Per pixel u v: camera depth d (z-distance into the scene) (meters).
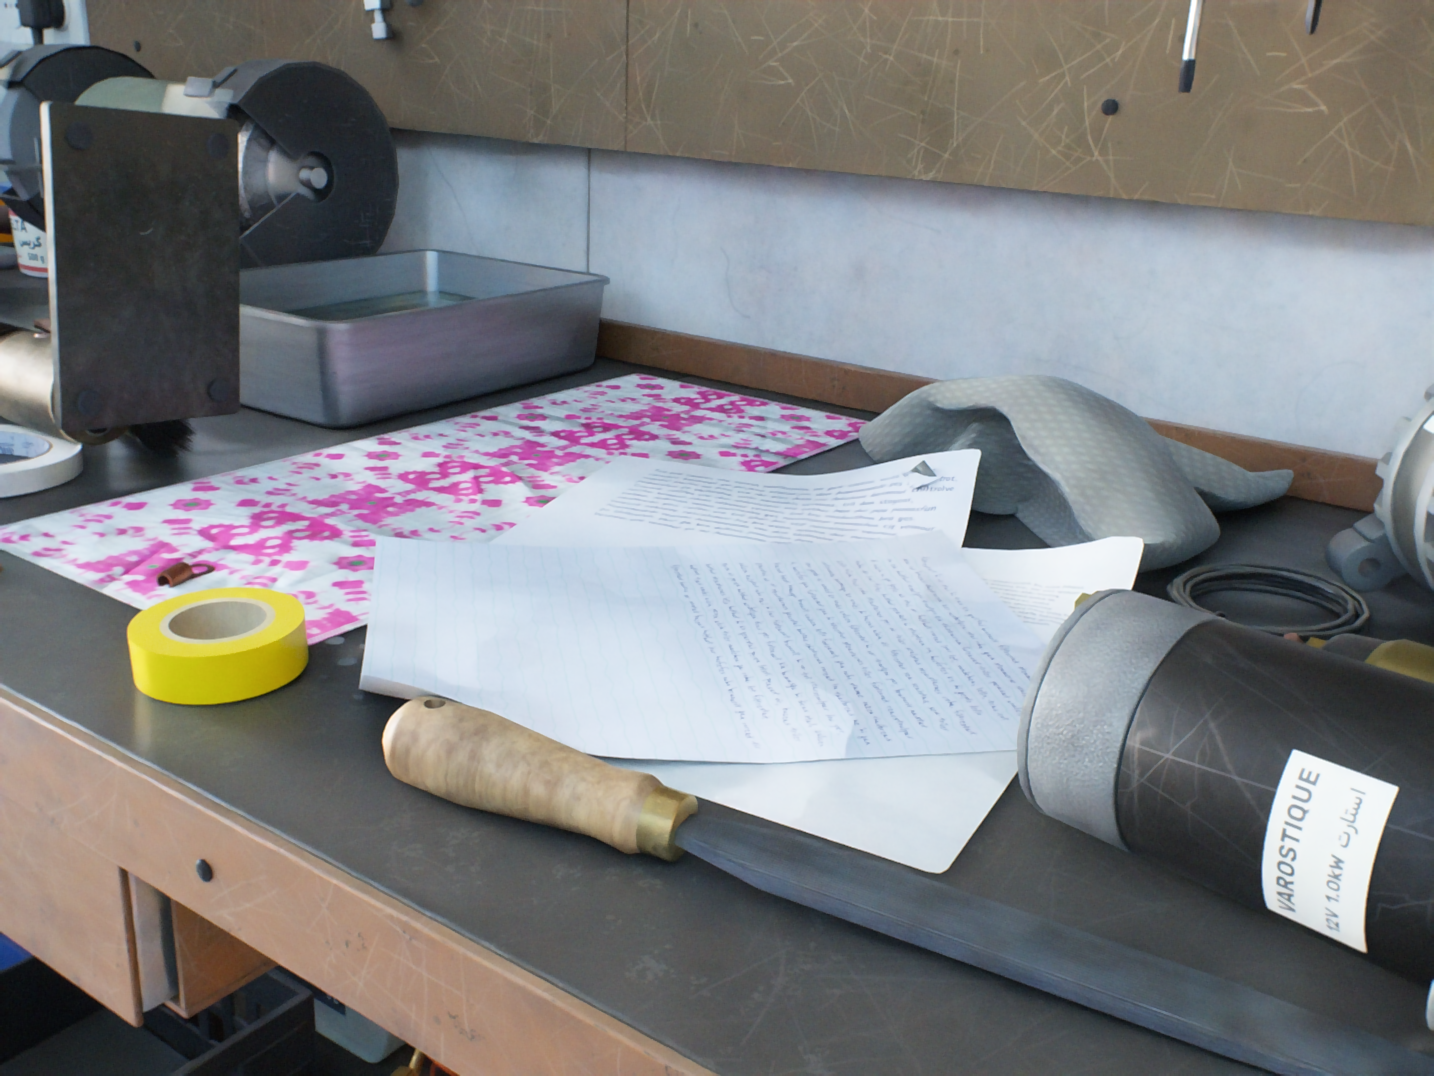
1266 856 0.357
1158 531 0.645
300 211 1.060
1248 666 0.377
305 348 0.822
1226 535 0.724
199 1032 1.127
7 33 1.416
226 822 0.418
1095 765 0.392
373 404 0.850
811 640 0.562
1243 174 0.751
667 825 0.396
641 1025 0.339
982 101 0.827
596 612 0.580
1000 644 0.569
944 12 0.827
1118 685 0.390
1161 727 0.379
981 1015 0.348
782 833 0.402
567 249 1.097
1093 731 0.392
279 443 0.809
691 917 0.382
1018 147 0.821
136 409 0.700
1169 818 0.378
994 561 0.656
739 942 0.372
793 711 0.500
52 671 0.511
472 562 0.626
